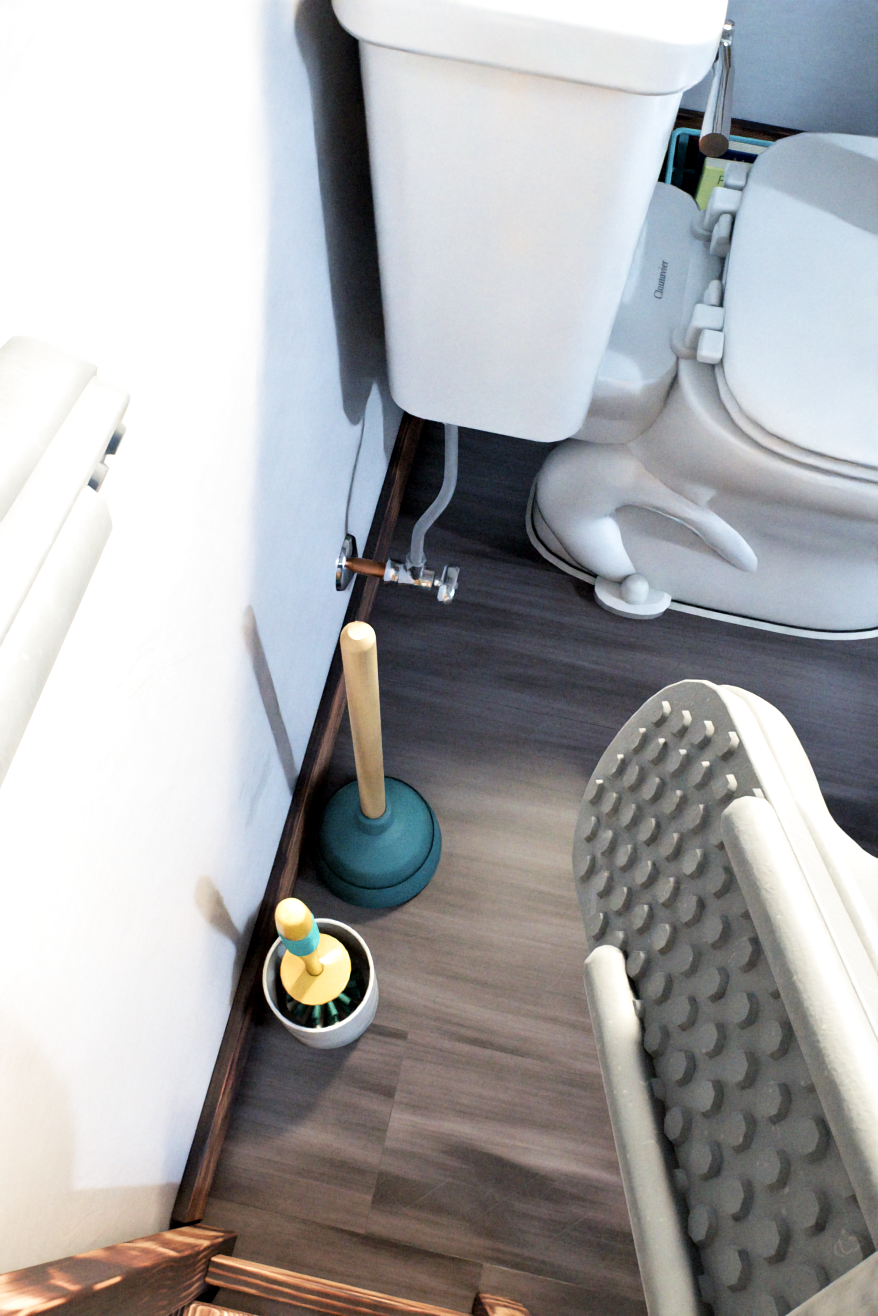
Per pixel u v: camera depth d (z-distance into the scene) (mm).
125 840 593
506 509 1329
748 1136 83
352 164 782
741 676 1248
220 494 633
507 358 799
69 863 518
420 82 603
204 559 629
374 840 1050
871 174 985
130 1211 778
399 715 1210
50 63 353
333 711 1134
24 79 340
